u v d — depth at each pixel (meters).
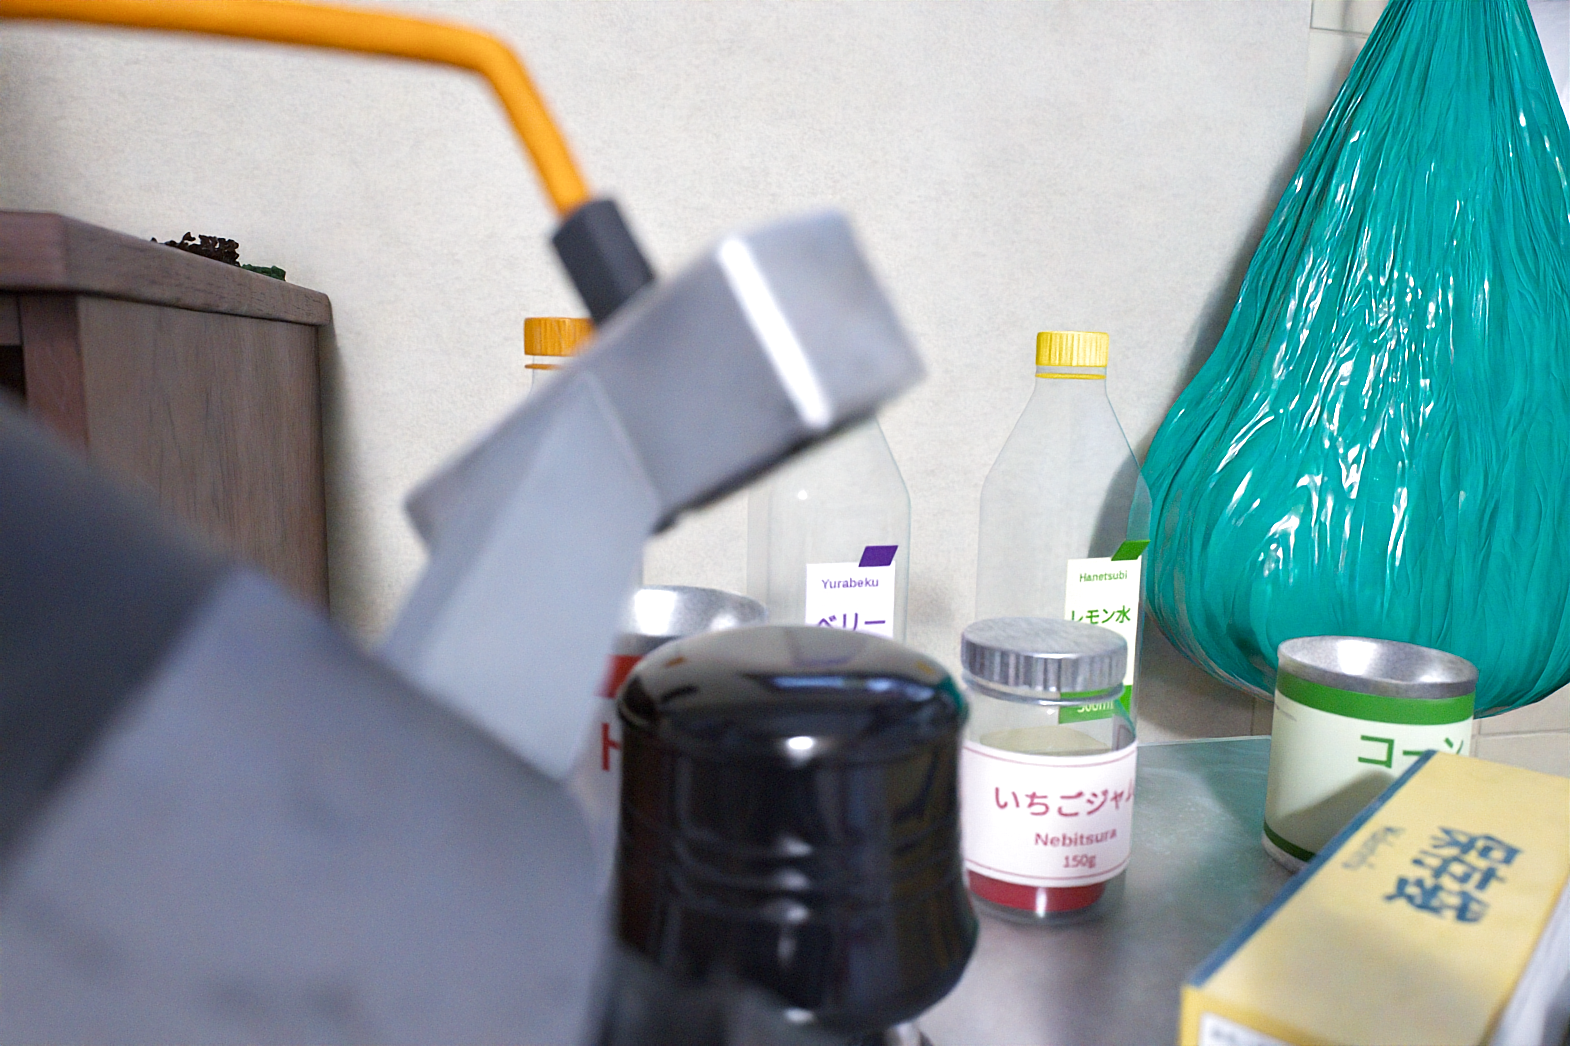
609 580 0.140
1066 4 0.849
